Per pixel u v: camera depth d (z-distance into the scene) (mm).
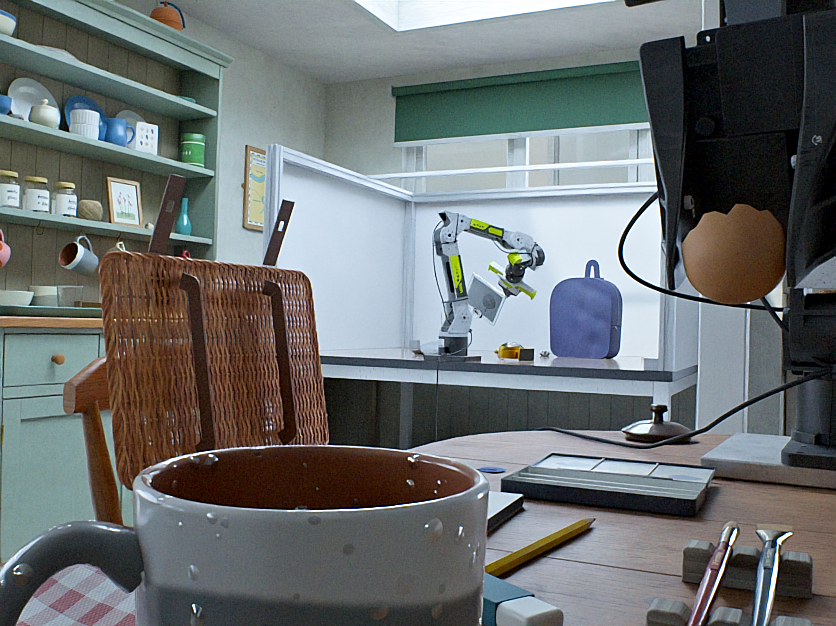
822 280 687
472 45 3513
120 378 964
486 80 3706
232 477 226
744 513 547
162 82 3046
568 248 3443
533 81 3653
